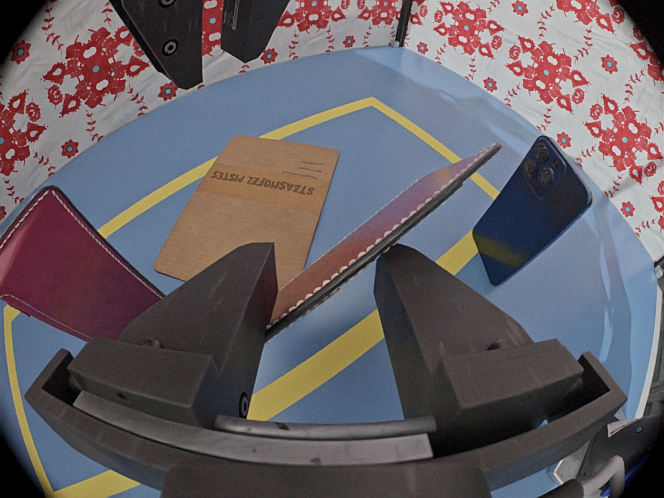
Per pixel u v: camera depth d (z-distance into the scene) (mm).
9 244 67
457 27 450
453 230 280
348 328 220
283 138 339
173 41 75
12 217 248
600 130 318
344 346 212
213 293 77
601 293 250
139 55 286
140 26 57
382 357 209
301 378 197
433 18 478
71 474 107
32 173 259
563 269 265
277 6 100
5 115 154
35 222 79
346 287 239
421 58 571
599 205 349
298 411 183
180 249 242
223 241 249
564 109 368
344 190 296
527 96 427
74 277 115
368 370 203
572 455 139
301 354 207
